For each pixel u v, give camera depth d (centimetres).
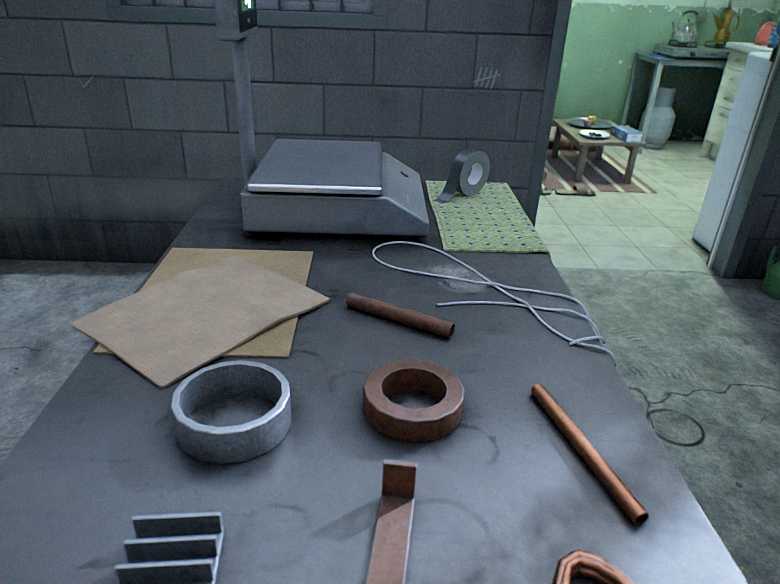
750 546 148.7
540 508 53.4
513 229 111.8
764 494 164.2
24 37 233.1
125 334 75.0
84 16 229.6
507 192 131.0
